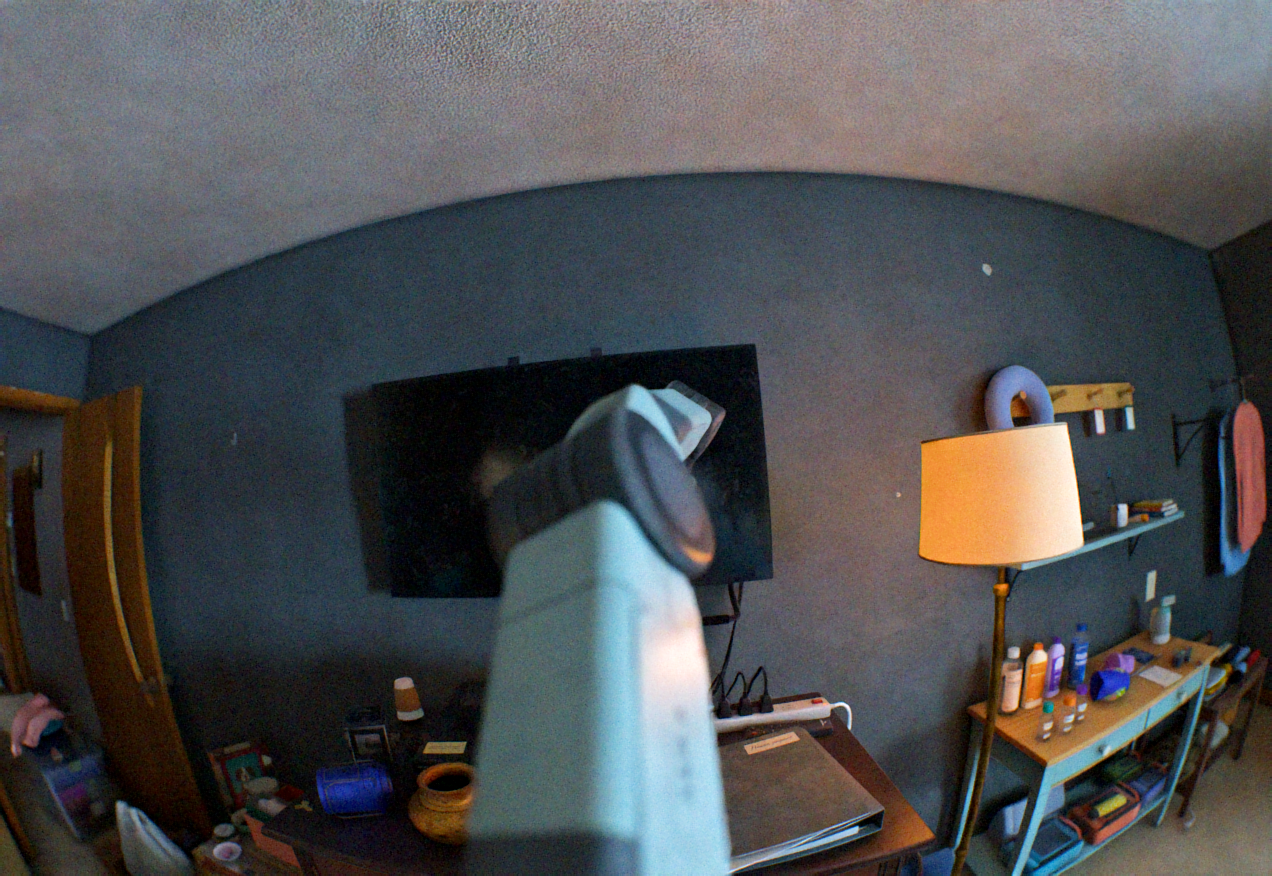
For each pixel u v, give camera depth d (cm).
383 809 61.4
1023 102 82.0
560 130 110.2
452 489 120.6
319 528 132.4
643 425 27.2
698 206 133.2
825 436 126.5
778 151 122.3
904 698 119.2
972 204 128.9
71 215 72.4
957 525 70.6
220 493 135.6
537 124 106.7
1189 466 115.4
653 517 22.3
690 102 102.2
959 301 126.9
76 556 125.7
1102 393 112.6
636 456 23.8
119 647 121.4
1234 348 114.2
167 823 114.6
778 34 78.0
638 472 23.0
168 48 46.0
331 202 121.9
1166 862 47.9
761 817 56.8
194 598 133.7
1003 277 126.5
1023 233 127.1
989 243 127.6
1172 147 69.6
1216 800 51.0
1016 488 63.0
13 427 153.0
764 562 116.7
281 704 129.0
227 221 113.4
